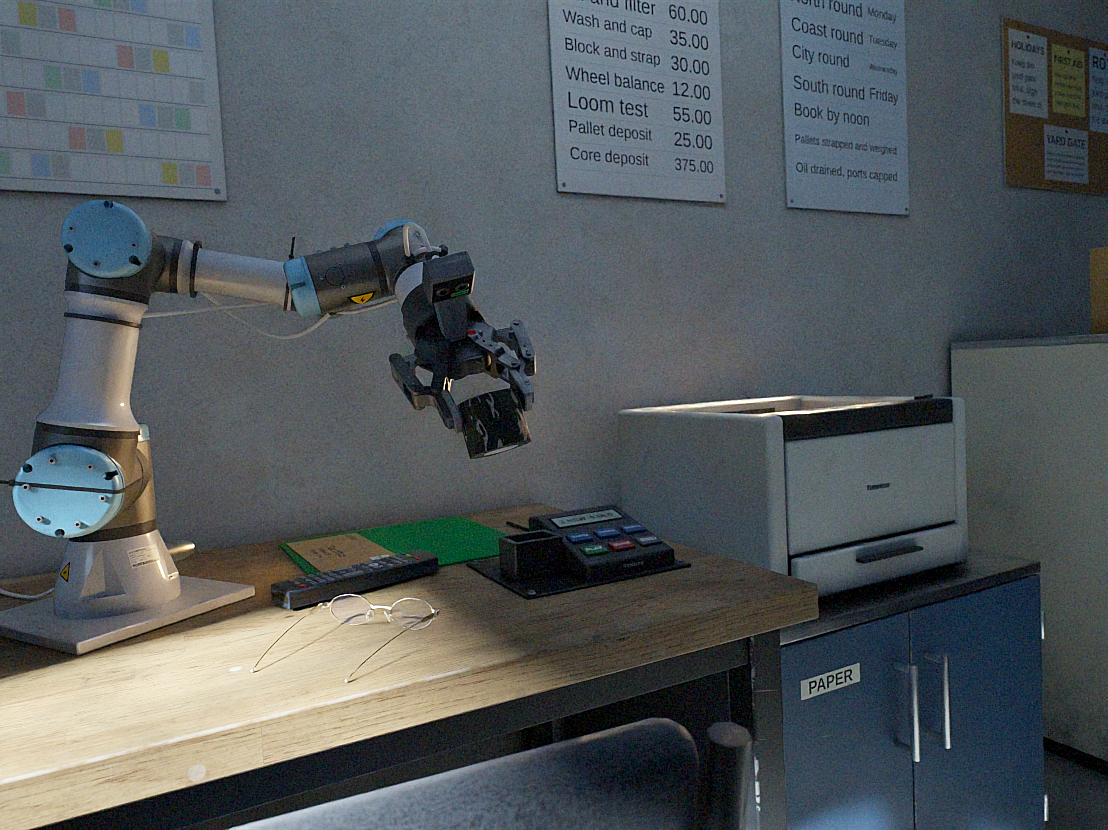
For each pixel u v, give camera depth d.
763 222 1.754
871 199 1.905
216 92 1.217
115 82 1.153
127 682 0.683
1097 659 1.777
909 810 1.225
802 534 1.173
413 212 1.376
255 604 0.903
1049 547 1.855
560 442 1.525
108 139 1.151
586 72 1.524
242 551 1.193
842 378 1.884
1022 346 1.878
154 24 1.175
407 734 0.693
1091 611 1.781
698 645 0.792
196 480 1.223
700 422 1.274
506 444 0.675
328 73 1.302
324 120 1.300
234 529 1.251
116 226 0.736
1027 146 2.192
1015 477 1.915
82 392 0.746
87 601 0.834
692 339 1.670
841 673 1.145
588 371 1.551
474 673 0.678
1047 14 2.231
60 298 1.133
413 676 0.663
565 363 1.526
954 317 2.073
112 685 0.678
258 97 1.252
